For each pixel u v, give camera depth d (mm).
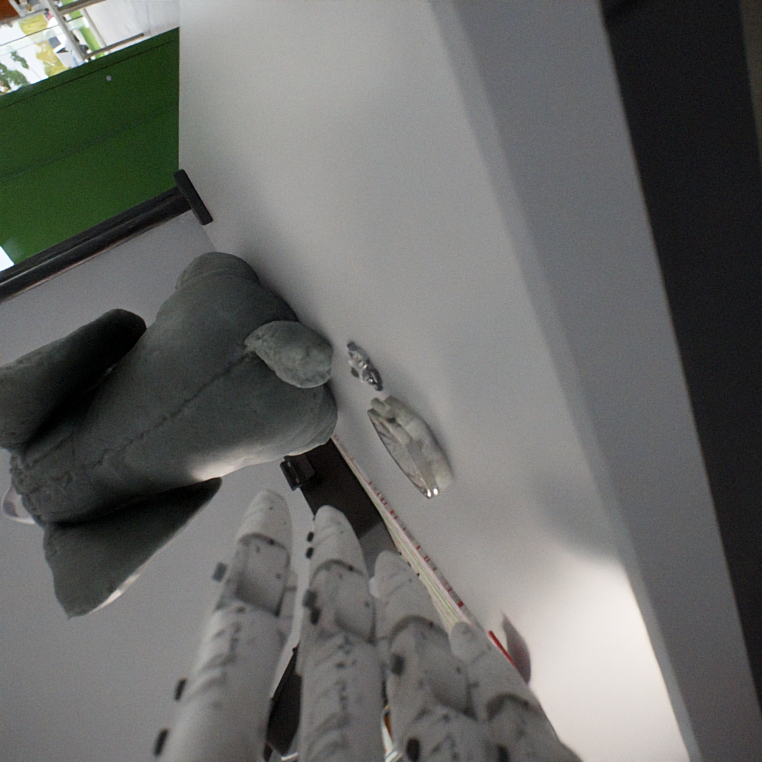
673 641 68
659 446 59
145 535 216
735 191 72
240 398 204
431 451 116
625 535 59
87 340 234
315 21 57
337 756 56
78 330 232
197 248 726
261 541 88
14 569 700
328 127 71
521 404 63
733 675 77
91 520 243
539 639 137
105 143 825
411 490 210
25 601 714
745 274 77
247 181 157
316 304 167
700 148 67
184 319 222
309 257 134
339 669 67
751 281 78
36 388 220
